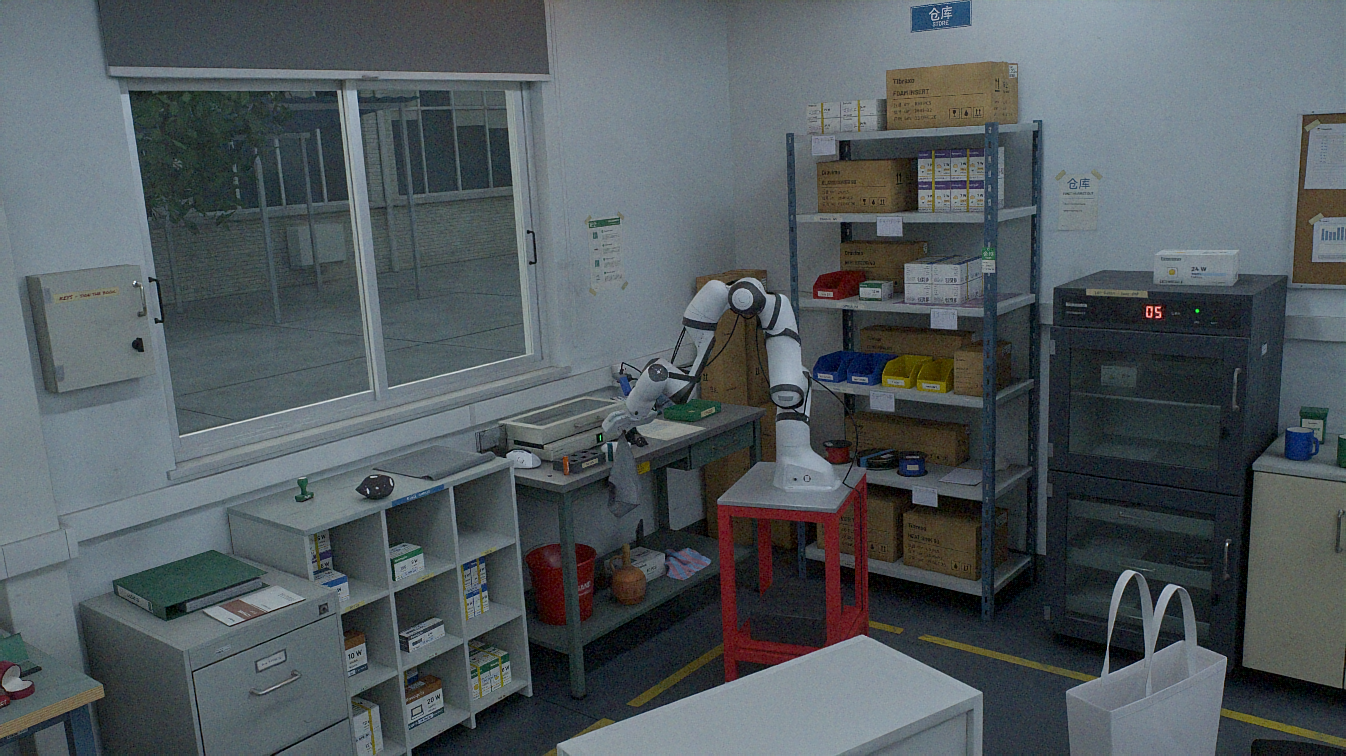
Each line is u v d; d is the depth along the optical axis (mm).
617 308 4699
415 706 3619
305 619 2972
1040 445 4557
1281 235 3867
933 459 4656
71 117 2954
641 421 3827
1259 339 3595
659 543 4828
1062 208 4315
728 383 5028
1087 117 4192
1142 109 4067
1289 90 3768
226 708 2814
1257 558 3636
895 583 4730
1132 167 4127
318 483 3589
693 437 4205
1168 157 4044
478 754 3559
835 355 4774
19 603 2851
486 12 3984
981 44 4387
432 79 3819
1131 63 4060
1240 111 3871
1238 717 3539
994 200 3991
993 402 4150
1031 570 4615
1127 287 3759
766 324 3616
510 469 3743
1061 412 3897
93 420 3070
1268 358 3727
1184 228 4057
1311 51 3707
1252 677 3787
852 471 3848
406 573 3490
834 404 5134
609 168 4581
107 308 2989
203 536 3352
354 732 3130
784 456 3687
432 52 3818
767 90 5031
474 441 4151
